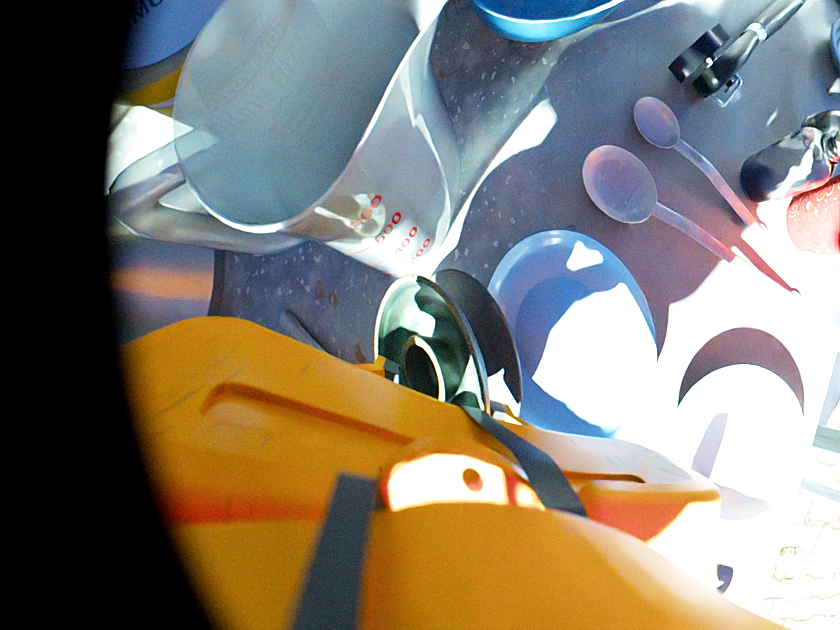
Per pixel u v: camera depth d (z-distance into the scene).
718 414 0.239
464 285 0.113
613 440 0.123
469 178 0.133
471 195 0.134
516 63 0.160
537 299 0.162
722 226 0.276
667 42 0.257
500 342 0.121
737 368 0.246
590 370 0.179
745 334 0.274
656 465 0.112
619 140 0.222
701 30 0.283
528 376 0.145
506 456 0.057
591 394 0.175
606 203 0.207
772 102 0.333
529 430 0.084
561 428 0.148
